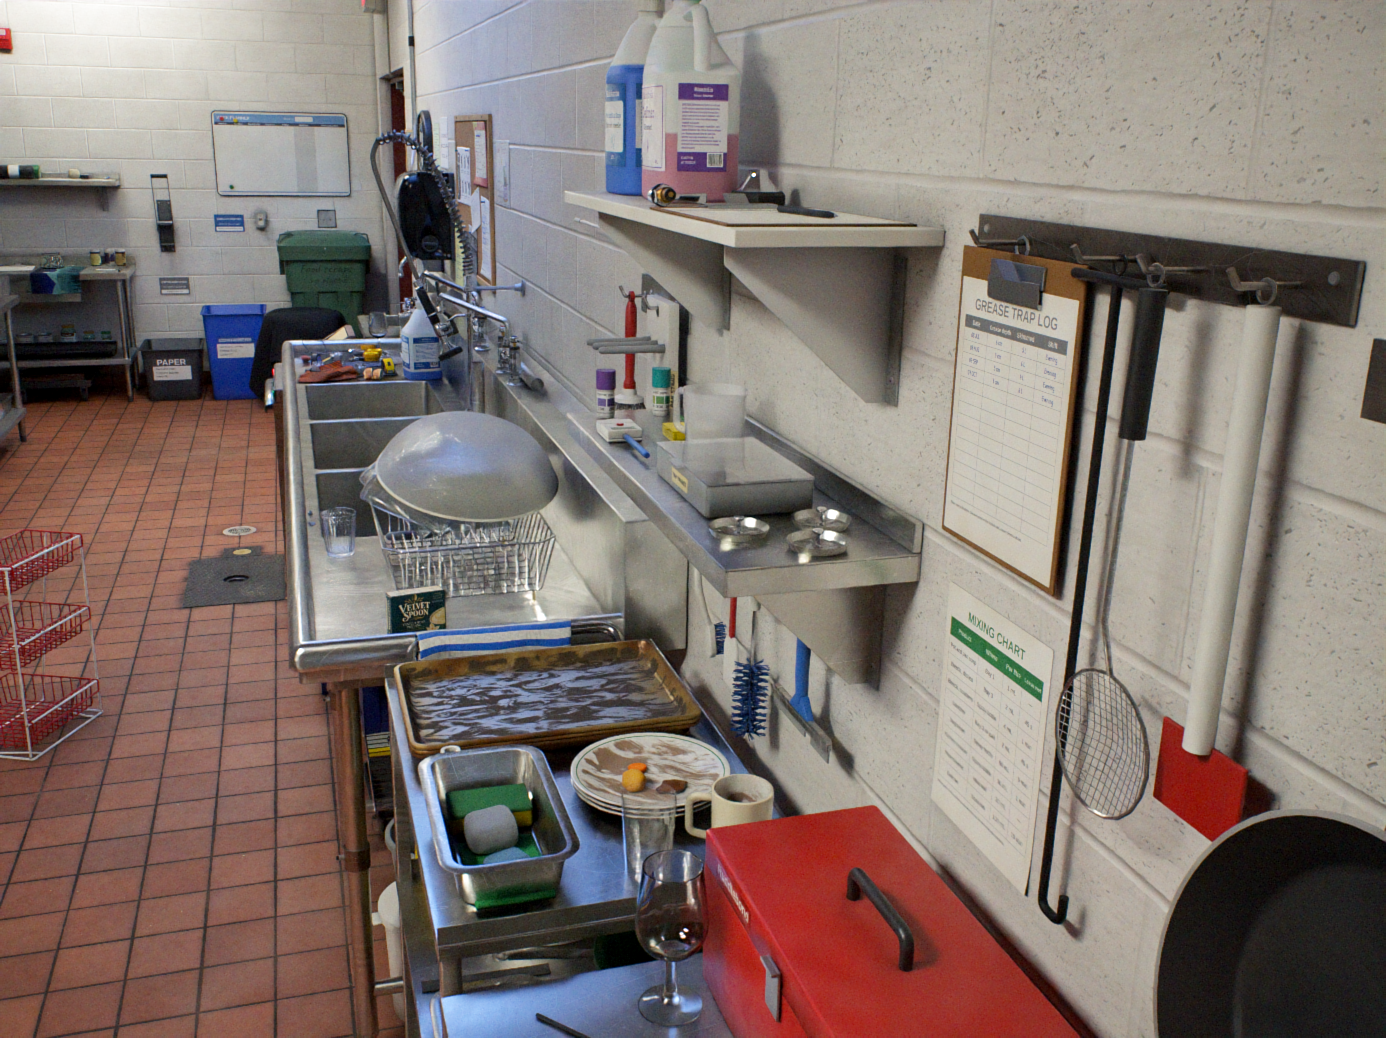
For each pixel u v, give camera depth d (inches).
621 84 78.56
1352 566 35.74
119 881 127.50
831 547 60.99
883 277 61.16
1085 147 46.27
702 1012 56.21
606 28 110.98
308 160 363.31
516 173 157.95
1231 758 41.01
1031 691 52.14
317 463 170.25
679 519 65.19
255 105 355.62
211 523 242.46
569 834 63.83
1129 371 40.55
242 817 139.76
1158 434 43.41
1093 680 44.74
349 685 93.47
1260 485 38.96
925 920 50.26
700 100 70.73
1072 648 47.31
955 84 54.79
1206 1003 35.42
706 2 85.20
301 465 141.43
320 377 194.35
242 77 352.72
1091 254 45.95
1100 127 45.34
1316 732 37.44
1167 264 42.03
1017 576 52.65
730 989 54.53
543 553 118.09
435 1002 74.71
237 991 111.68
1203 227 40.61
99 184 340.48
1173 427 42.65
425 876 64.63
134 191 352.61
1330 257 35.47
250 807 141.84
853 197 65.32
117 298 338.37
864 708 68.25
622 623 97.72
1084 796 49.07
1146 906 45.80
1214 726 39.60
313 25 354.37
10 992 110.94
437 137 232.86
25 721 149.65
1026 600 52.11
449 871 60.50
